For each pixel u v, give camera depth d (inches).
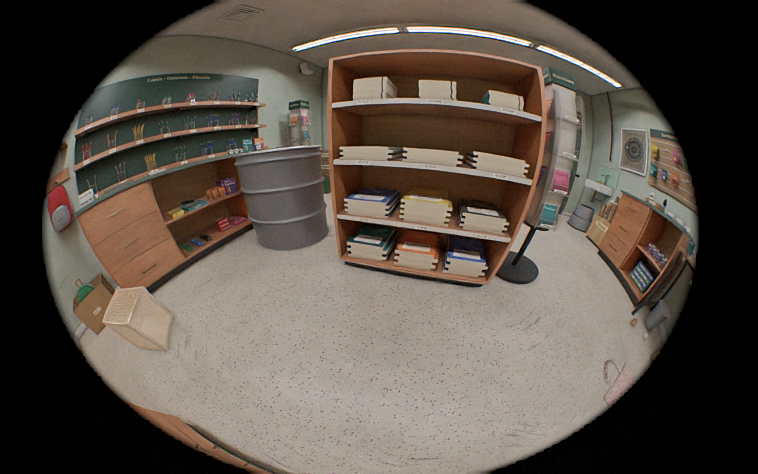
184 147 38.87
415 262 40.56
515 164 23.11
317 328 30.41
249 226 66.08
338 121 29.57
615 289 26.92
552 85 15.71
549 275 40.55
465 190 39.49
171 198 43.11
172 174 40.79
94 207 11.75
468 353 24.09
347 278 44.06
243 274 43.15
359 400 16.96
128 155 22.39
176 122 33.16
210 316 28.85
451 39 37.15
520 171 23.38
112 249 17.82
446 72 23.31
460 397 15.85
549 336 22.80
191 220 52.80
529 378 15.46
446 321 31.62
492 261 36.54
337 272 46.04
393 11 19.24
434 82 20.33
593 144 54.72
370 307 35.81
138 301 16.61
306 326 30.63
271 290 38.89
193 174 48.74
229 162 53.90
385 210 36.05
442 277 39.23
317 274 45.09
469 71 20.53
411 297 38.26
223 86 40.16
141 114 18.11
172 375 11.74
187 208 41.00
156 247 30.95
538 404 8.89
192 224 53.49
